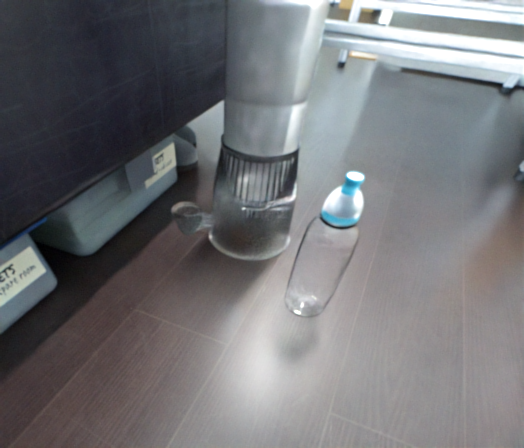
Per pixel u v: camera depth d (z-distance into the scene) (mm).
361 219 616
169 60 392
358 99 1096
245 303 462
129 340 412
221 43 485
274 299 469
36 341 405
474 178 747
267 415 354
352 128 920
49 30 251
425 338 434
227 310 452
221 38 480
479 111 1066
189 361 395
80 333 416
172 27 375
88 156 334
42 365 383
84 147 325
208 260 520
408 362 407
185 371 386
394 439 343
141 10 325
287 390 375
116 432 336
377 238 578
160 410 353
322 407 363
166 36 372
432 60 658
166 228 571
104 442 329
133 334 418
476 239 588
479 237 593
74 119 301
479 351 423
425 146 857
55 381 370
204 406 358
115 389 367
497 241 587
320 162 769
